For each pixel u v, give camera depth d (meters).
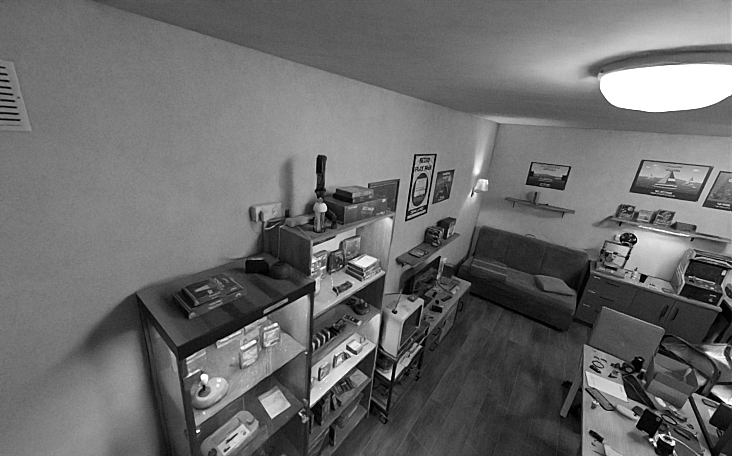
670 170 3.307
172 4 0.724
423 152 2.537
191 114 1.007
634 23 0.589
